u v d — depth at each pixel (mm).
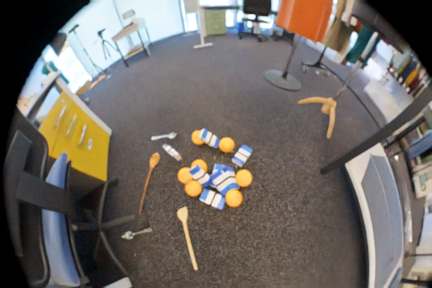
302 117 763
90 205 578
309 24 259
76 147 355
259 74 909
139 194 610
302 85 895
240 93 813
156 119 751
